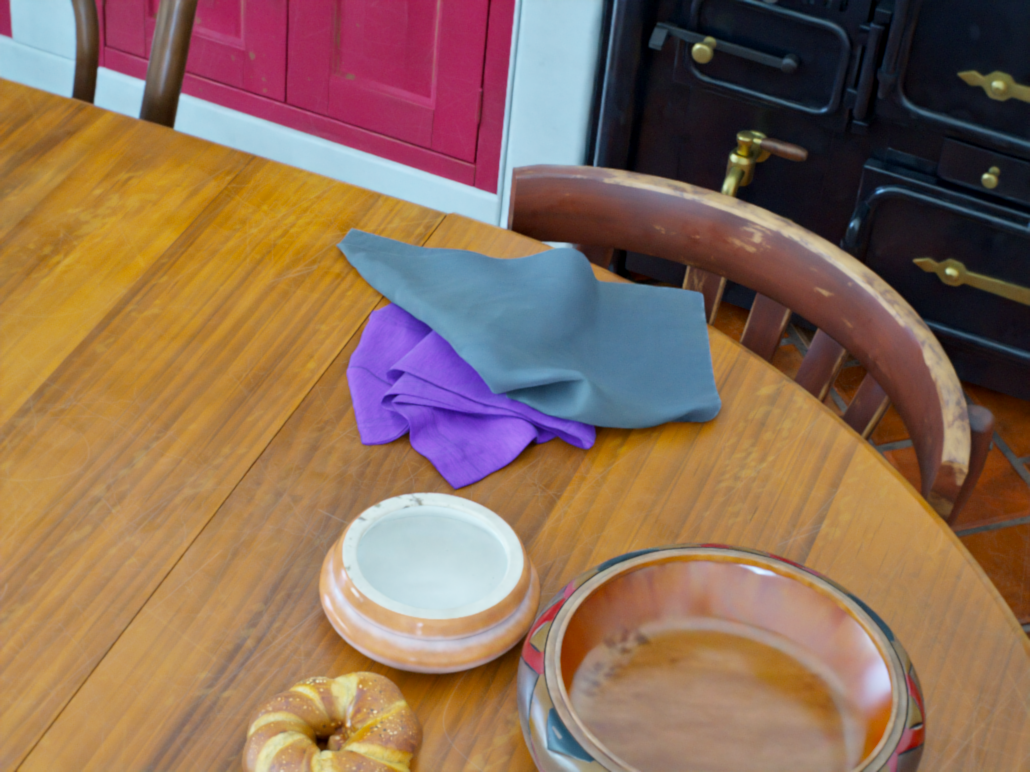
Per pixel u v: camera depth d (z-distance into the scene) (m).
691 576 1.482
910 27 2.585
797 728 1.420
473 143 2.988
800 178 2.798
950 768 1.413
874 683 1.431
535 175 1.832
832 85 2.683
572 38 2.822
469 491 1.572
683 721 1.417
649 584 1.475
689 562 1.481
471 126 2.974
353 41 2.980
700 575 1.482
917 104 2.646
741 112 2.779
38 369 1.632
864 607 1.435
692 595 1.481
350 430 1.610
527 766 1.386
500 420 1.617
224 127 3.136
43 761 1.357
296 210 1.807
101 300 1.699
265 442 1.593
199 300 1.709
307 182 1.838
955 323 2.795
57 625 1.443
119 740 1.375
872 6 2.613
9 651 1.422
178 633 1.446
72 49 3.169
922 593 1.532
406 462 1.589
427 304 1.676
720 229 1.835
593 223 1.859
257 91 3.088
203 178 1.830
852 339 1.785
